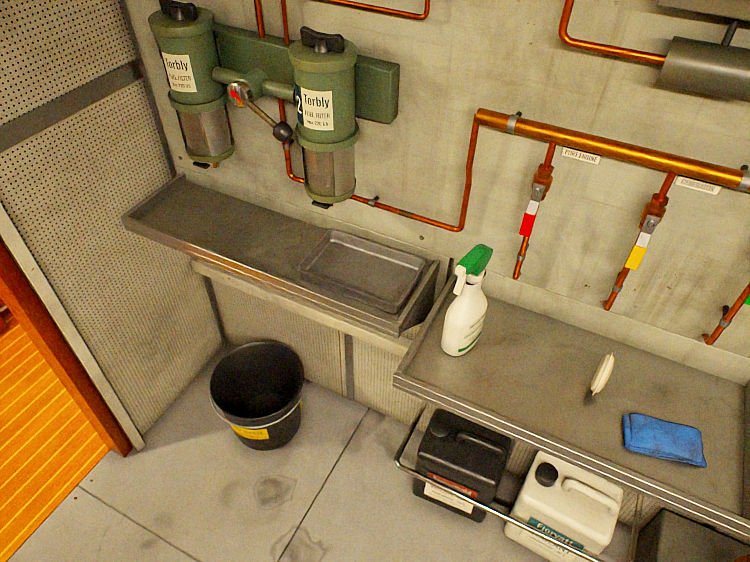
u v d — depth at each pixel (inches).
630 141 32.86
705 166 30.13
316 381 73.58
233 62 41.28
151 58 47.18
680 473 35.51
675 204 34.08
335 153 37.74
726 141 30.42
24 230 44.23
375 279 46.07
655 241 36.33
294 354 65.43
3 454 66.12
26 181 42.97
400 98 38.30
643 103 31.14
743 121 29.40
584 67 31.36
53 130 43.59
